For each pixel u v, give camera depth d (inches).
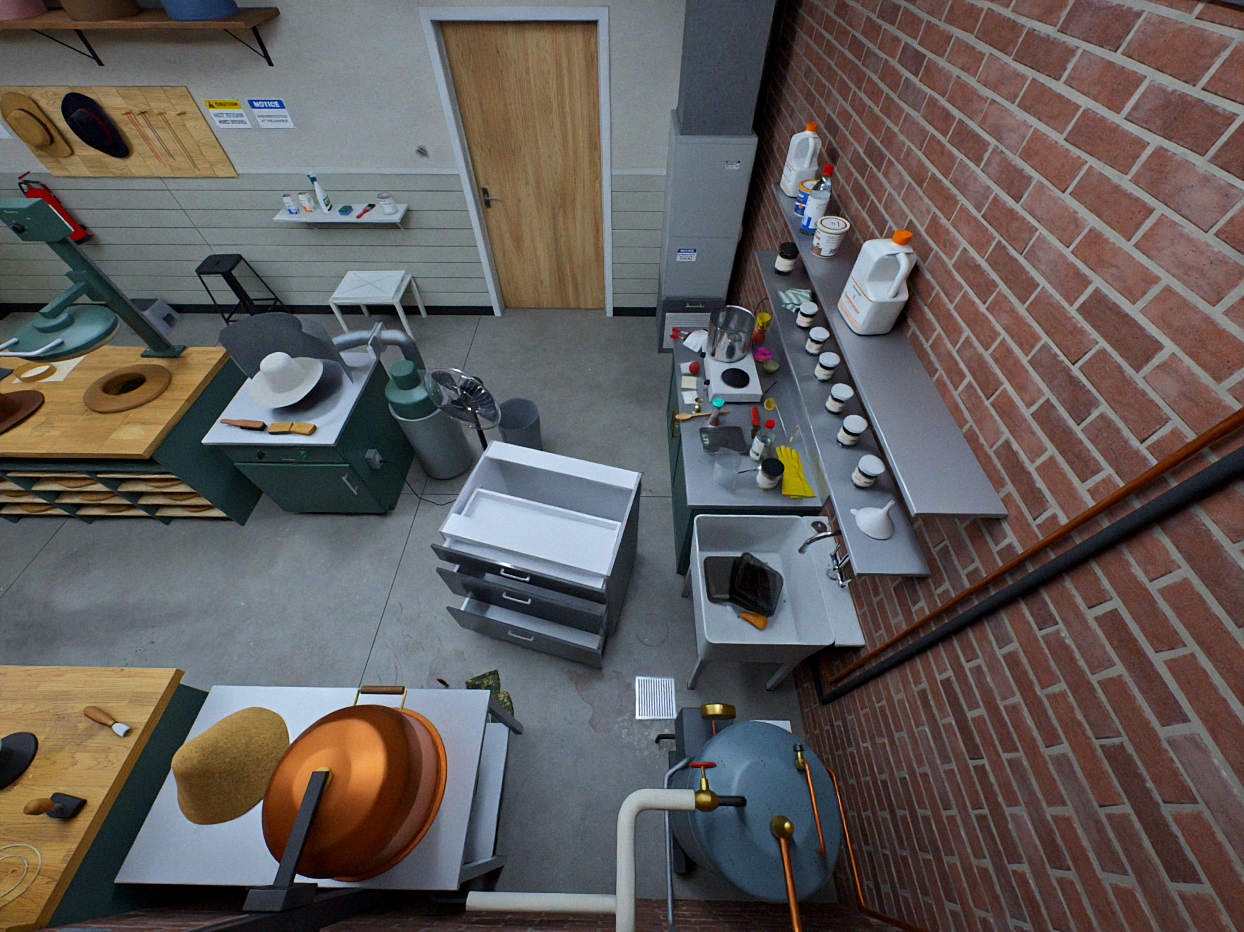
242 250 155.06
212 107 123.57
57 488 107.36
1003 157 44.05
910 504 43.98
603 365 156.44
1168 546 30.47
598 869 78.54
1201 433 28.71
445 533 81.61
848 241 73.56
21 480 105.68
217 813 57.49
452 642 101.35
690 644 100.93
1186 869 29.27
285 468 102.73
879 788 64.02
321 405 101.38
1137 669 32.19
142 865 55.70
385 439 116.90
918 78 57.28
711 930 55.43
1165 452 30.61
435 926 54.48
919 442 48.31
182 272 161.77
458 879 54.89
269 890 42.21
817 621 73.70
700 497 83.70
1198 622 28.80
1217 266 28.06
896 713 60.33
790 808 49.44
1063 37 38.23
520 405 126.97
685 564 102.39
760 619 79.93
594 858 79.41
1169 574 30.40
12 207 83.52
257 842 56.97
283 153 132.09
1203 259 28.73
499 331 167.85
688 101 105.64
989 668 45.13
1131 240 32.91
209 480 109.11
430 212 144.30
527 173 139.04
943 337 52.25
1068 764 37.05
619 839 43.75
